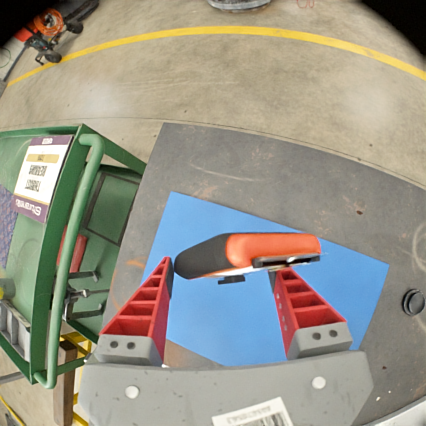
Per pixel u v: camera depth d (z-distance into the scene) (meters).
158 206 0.375
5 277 0.559
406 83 0.959
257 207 0.331
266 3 1.250
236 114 1.280
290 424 0.072
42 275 0.449
